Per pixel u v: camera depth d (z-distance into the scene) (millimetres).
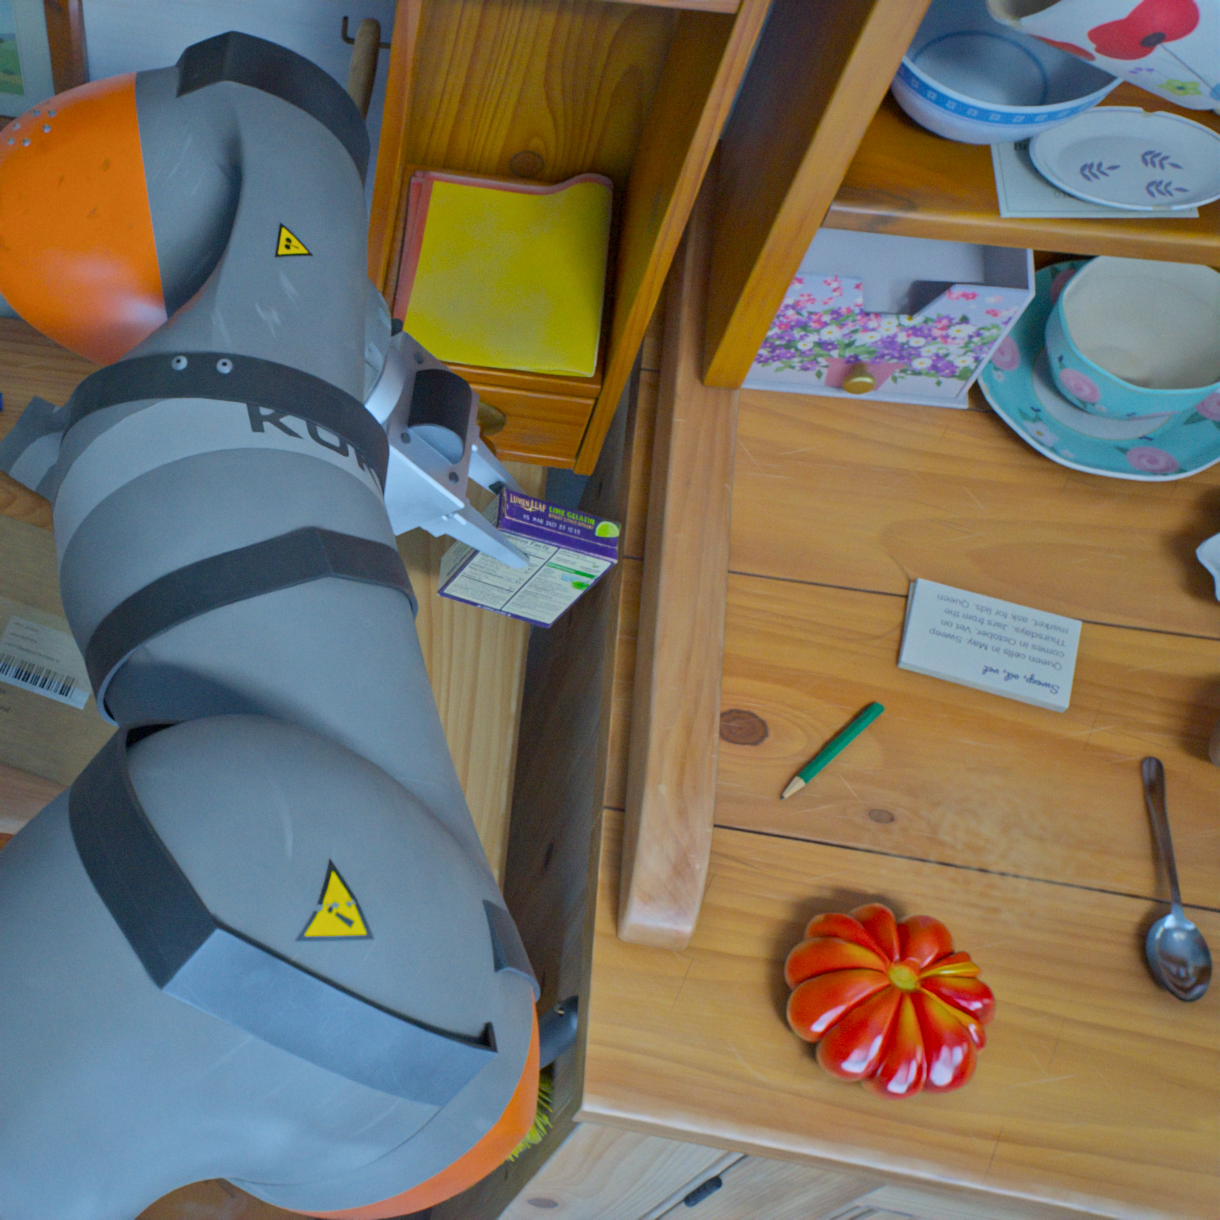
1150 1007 919
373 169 1177
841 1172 908
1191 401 1012
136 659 658
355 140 809
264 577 636
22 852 536
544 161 1127
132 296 794
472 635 1203
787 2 967
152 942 492
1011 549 1035
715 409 1013
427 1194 581
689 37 958
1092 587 1024
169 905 490
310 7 1066
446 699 1186
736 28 819
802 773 966
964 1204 1005
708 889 944
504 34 1043
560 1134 1077
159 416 677
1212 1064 907
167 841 506
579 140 1107
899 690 995
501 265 1105
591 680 1229
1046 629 1004
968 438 1068
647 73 1052
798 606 1019
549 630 1536
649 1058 904
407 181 1141
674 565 968
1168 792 970
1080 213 872
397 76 876
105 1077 503
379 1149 544
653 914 910
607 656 1033
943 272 1062
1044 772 974
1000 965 927
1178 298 1057
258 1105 516
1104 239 873
